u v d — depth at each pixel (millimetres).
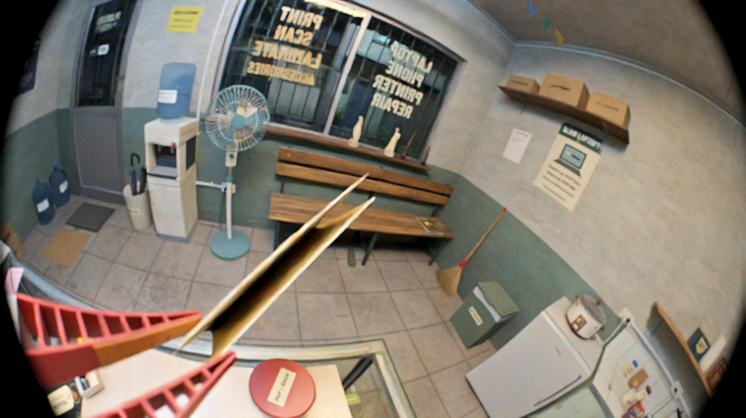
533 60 1466
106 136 816
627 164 801
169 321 67
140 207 1082
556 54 1227
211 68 1066
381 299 1740
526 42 1485
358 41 1385
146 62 755
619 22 416
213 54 1015
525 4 955
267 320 1196
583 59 996
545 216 1410
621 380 438
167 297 919
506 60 1734
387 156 1859
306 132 1658
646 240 645
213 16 844
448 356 1400
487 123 2029
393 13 1269
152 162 981
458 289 2123
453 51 1578
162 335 60
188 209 1322
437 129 2010
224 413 188
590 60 938
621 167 846
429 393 1090
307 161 1667
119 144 928
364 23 1310
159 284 946
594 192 1047
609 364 564
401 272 2138
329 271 1811
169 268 1089
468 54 1616
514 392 857
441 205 2512
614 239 874
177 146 983
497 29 1503
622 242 814
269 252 1716
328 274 1777
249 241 1688
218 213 1673
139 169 1138
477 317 1493
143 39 628
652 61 396
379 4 1200
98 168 870
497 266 1759
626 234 793
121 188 1108
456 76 1773
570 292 1109
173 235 1249
